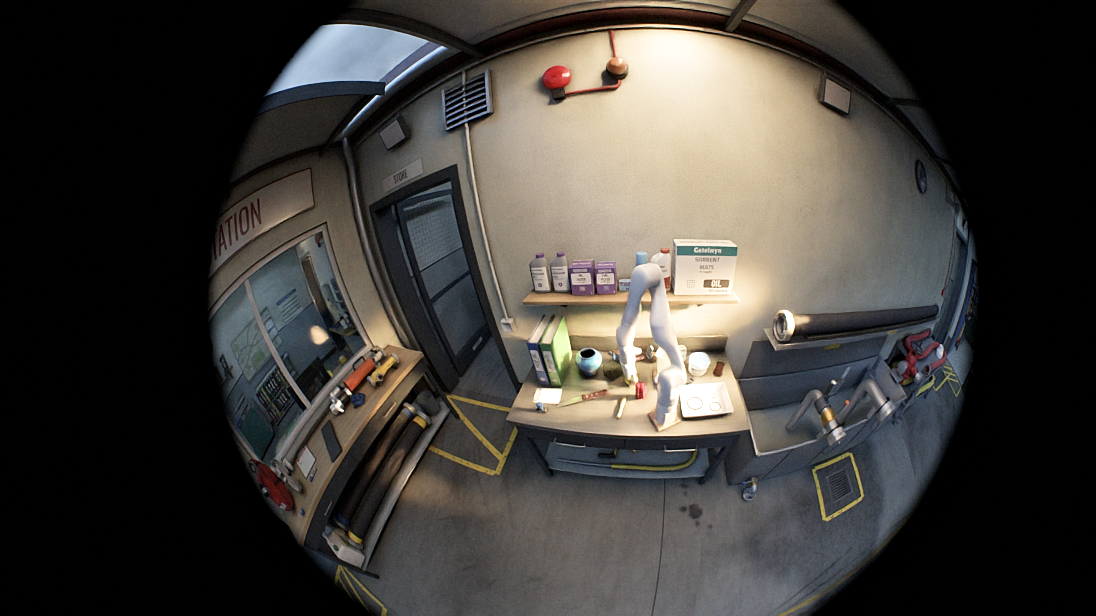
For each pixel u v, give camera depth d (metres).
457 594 0.481
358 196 1.267
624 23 0.639
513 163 1.123
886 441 0.717
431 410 1.815
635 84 0.837
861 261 0.942
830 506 0.657
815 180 0.841
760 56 0.569
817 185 0.850
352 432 0.868
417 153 1.126
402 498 1.132
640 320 1.467
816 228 0.968
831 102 0.514
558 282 1.264
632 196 1.128
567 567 0.866
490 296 1.570
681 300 1.098
